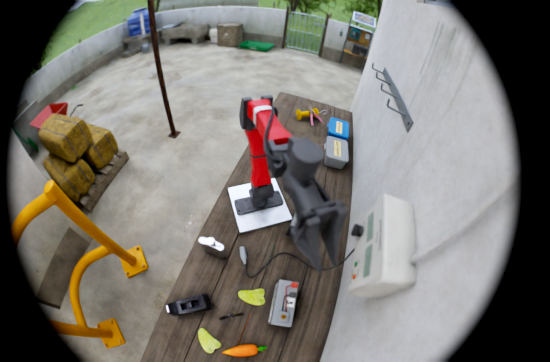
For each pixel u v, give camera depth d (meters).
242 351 0.480
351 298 0.534
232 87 3.203
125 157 2.015
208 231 0.777
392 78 0.670
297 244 0.393
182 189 1.903
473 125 0.212
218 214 0.828
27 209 0.494
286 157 0.404
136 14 3.941
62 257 1.051
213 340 0.520
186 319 0.558
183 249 1.544
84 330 0.668
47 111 1.940
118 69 3.992
